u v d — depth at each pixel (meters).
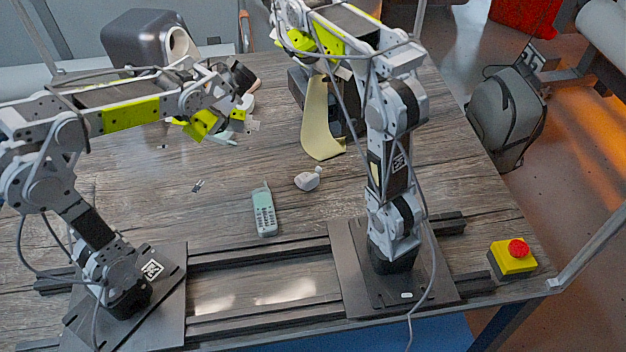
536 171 2.125
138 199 1.065
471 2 3.223
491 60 2.737
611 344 1.574
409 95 0.612
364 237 0.920
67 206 0.594
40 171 0.529
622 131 2.302
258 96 1.321
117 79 1.386
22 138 0.498
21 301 0.894
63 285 0.881
